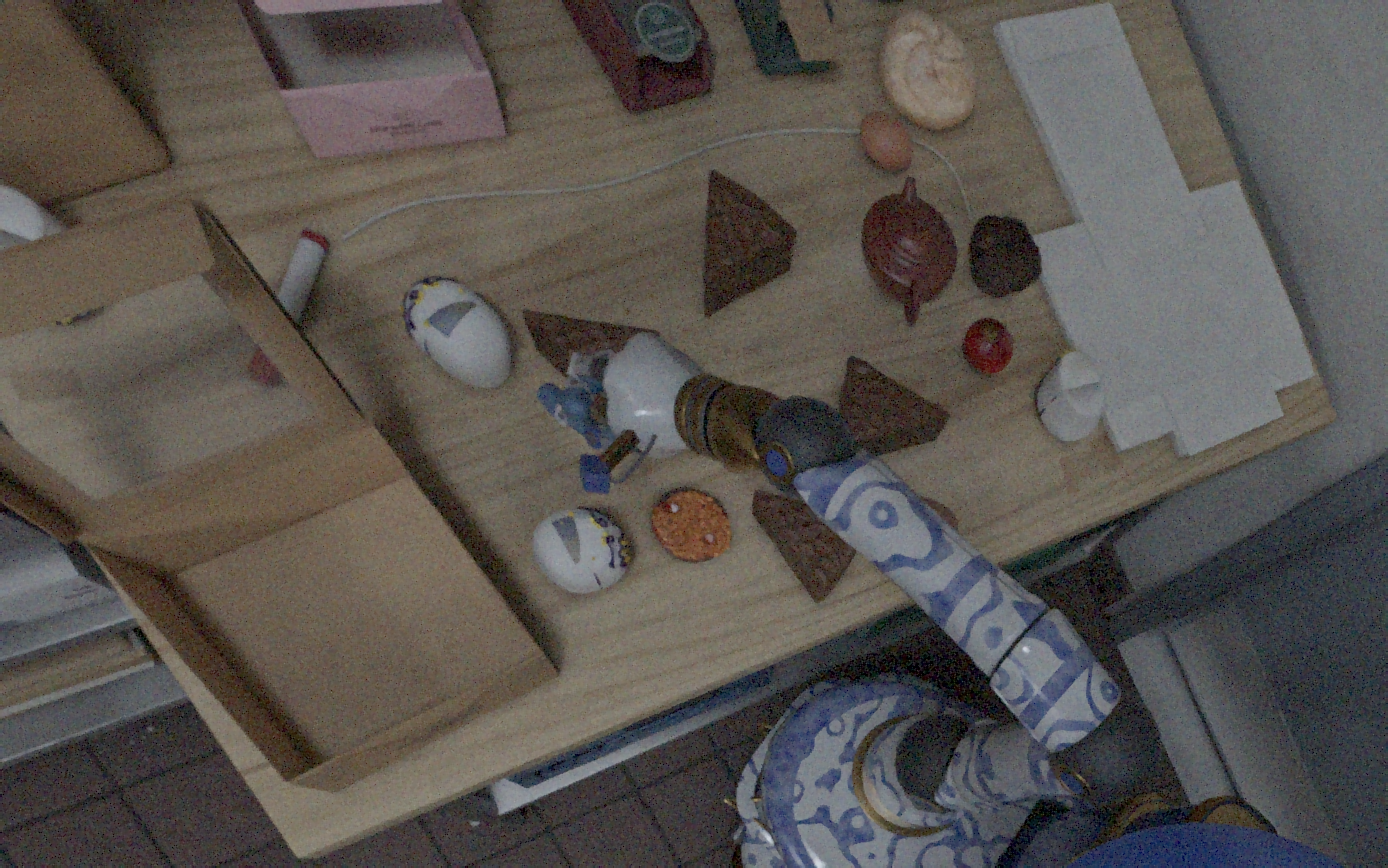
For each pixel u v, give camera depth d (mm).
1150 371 1080
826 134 951
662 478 892
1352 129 1047
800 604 942
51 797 1383
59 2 723
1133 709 750
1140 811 1001
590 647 868
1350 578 1539
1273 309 1146
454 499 826
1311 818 1973
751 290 918
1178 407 1094
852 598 962
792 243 892
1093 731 737
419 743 798
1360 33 987
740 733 1759
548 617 855
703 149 903
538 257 851
